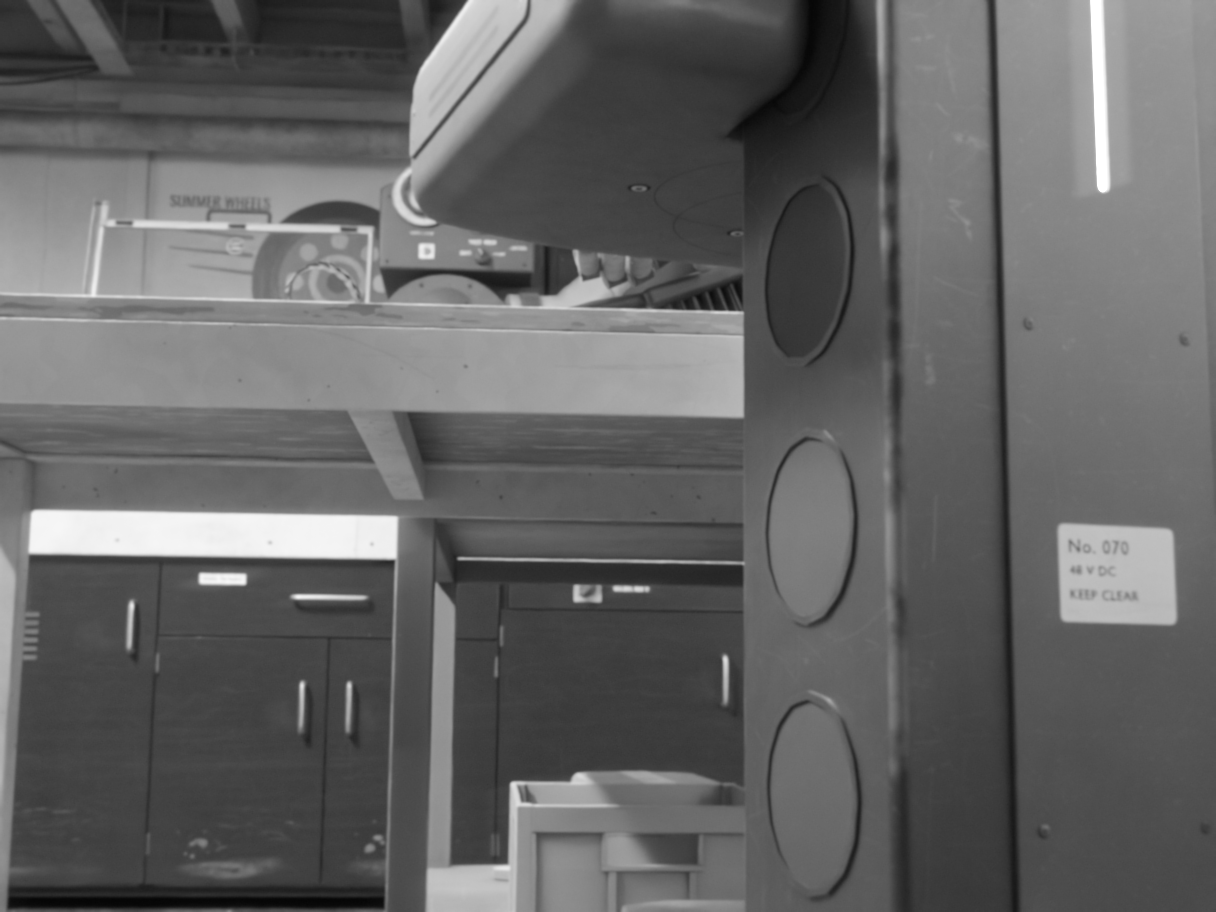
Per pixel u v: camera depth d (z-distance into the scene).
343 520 4.033
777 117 0.608
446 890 2.364
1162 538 0.546
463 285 4.366
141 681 3.974
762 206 0.618
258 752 3.968
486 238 4.402
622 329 0.997
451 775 2.677
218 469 1.607
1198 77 0.582
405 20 5.360
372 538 4.031
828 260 0.564
